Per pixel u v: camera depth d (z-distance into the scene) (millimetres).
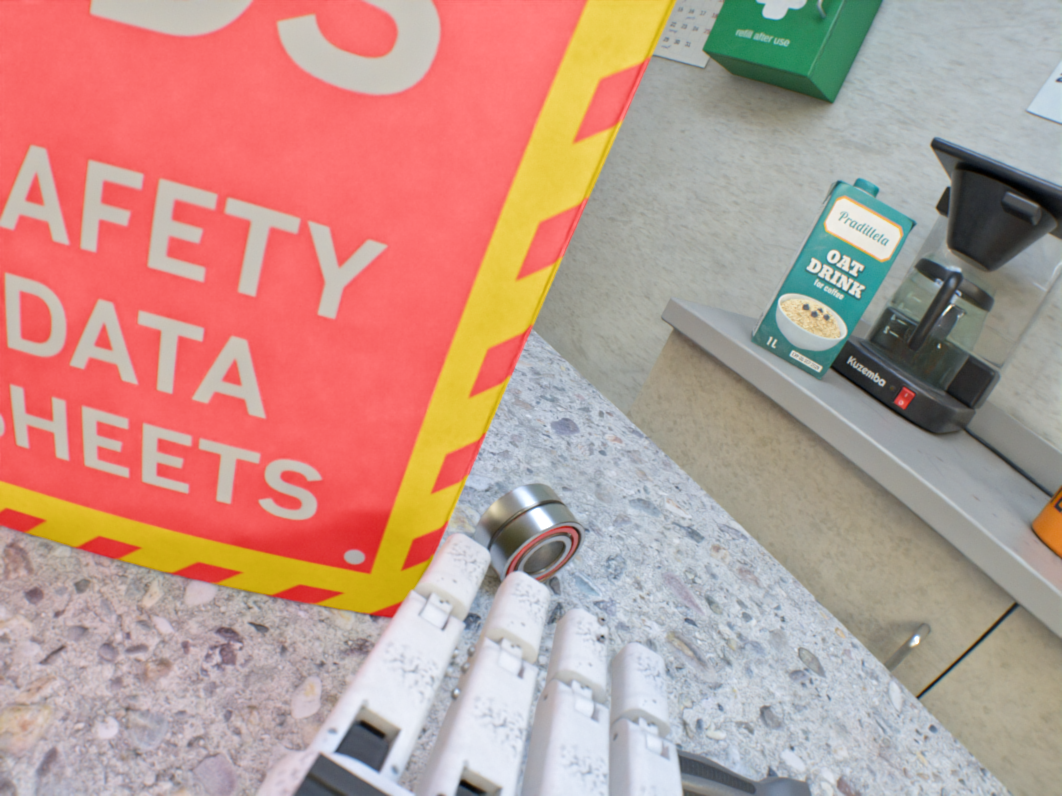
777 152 1047
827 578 500
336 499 206
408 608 115
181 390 173
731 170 1133
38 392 164
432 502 213
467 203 158
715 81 1155
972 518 382
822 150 972
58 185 133
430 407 192
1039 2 662
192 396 175
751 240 1100
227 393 177
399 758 80
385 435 195
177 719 167
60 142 127
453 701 108
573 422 495
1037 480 681
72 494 187
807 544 519
